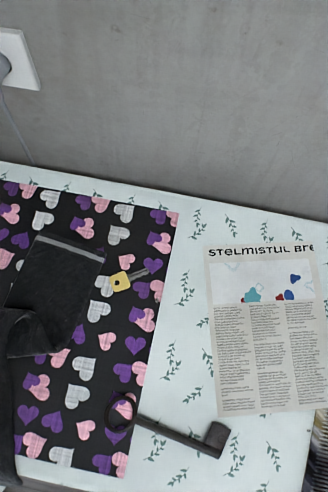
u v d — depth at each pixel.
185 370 0.481
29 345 0.460
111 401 0.456
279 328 0.502
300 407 0.471
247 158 0.554
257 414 0.467
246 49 0.388
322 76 0.399
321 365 0.489
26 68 0.456
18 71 0.463
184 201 0.556
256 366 0.485
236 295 0.514
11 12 0.395
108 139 0.575
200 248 0.534
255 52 0.389
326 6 0.329
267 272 0.526
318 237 0.547
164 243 0.534
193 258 0.529
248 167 0.573
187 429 0.458
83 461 0.440
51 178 0.560
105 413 0.450
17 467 0.436
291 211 0.663
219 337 0.495
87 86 0.480
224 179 0.614
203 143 0.542
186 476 0.441
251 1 0.340
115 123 0.538
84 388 0.467
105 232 0.535
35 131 0.589
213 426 0.455
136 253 0.527
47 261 0.512
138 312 0.501
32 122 0.569
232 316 0.505
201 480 0.441
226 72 0.420
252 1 0.339
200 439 0.455
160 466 0.444
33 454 0.440
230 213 0.553
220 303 0.510
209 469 0.445
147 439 0.453
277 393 0.475
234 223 0.548
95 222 0.539
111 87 0.474
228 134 0.514
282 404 0.471
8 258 0.517
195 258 0.529
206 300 0.511
